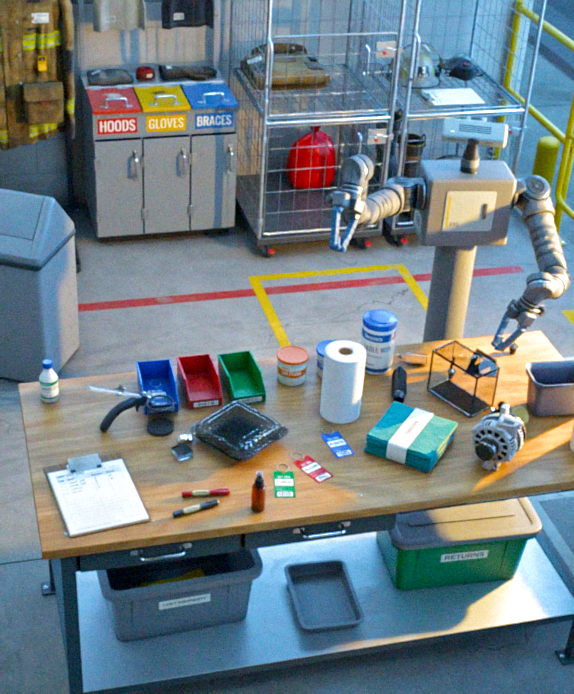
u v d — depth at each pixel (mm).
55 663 3993
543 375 3847
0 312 5139
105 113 5985
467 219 4332
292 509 3394
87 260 6285
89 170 6393
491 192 4281
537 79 12175
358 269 6333
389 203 4143
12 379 5351
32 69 5671
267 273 6255
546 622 3963
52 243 5046
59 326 5294
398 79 6414
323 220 6485
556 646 4158
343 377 3648
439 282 4534
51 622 4145
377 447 3602
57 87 5656
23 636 4086
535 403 3794
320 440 3668
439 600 3985
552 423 3797
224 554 4067
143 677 3653
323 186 6207
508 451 3515
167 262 6305
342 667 4036
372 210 4044
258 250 6460
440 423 3664
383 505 3427
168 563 4026
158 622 3756
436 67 6917
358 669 4031
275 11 6496
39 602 4222
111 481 3453
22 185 6687
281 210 6563
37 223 4973
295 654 3758
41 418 3697
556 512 4757
